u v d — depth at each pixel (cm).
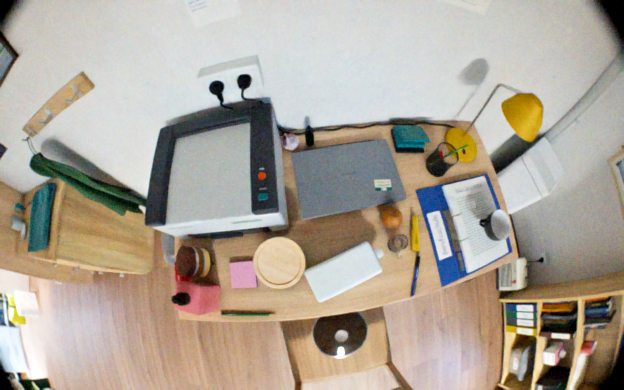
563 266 72.2
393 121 77.5
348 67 52.9
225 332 118.0
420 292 56.6
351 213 65.9
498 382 85.3
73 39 21.7
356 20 39.1
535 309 74.5
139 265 117.6
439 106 69.3
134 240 117.9
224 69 44.7
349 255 54.8
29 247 48.8
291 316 56.4
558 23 20.6
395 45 45.7
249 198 50.6
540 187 71.9
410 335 112.4
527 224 111.6
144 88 45.8
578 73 33.8
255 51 44.9
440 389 94.2
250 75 47.4
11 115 22.9
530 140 34.8
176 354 110.8
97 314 116.9
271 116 55.3
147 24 29.5
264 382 105.6
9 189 50.2
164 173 51.0
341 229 64.4
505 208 63.2
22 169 47.6
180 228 52.1
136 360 105.8
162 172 50.9
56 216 57.2
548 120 71.8
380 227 64.0
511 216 129.5
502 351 96.3
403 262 60.1
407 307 119.2
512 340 92.9
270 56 47.1
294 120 72.3
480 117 75.0
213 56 43.6
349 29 41.5
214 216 49.5
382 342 75.9
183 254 54.1
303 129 76.9
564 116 64.6
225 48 42.3
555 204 83.3
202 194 51.5
